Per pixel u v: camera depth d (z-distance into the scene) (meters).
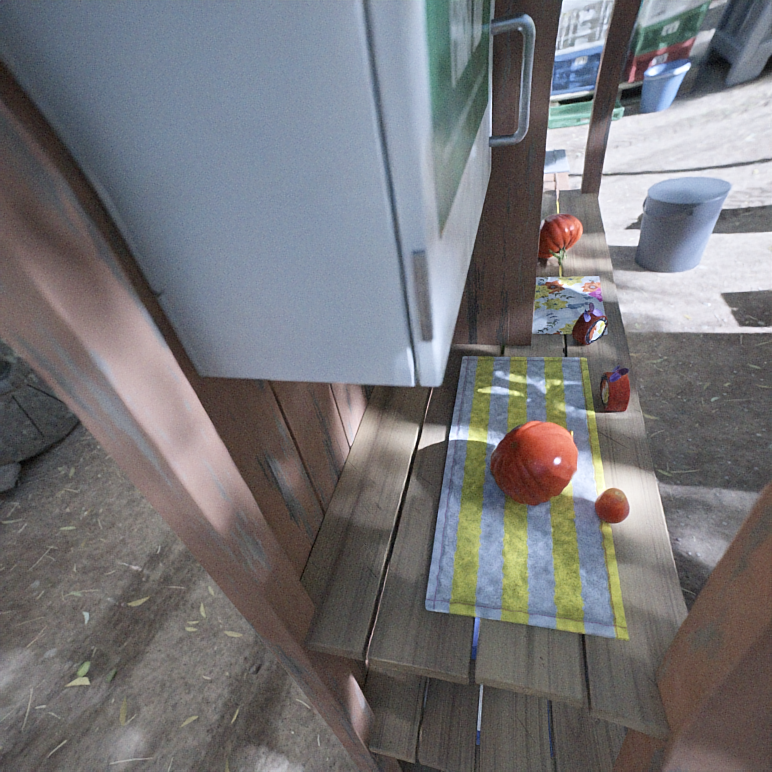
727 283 2.261
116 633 1.393
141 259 0.269
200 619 1.383
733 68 4.251
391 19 0.172
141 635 1.377
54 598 1.508
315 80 0.189
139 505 1.732
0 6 0.206
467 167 0.347
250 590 0.372
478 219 0.441
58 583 1.543
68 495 1.816
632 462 0.553
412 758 0.674
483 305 0.706
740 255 2.418
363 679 0.743
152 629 1.384
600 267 0.879
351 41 0.178
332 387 0.560
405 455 0.604
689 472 1.531
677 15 4.253
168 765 1.159
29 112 0.224
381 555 0.506
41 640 1.423
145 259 0.268
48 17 0.202
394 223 0.225
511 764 0.658
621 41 0.953
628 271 2.458
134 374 0.238
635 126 4.099
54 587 1.536
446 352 0.298
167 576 1.501
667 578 0.452
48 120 0.228
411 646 0.436
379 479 0.581
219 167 0.222
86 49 0.204
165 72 0.201
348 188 0.215
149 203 0.243
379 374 0.289
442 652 0.429
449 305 0.300
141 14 0.191
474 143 0.379
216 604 1.410
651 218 2.295
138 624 1.401
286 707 1.189
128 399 0.236
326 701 0.555
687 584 1.282
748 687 0.287
